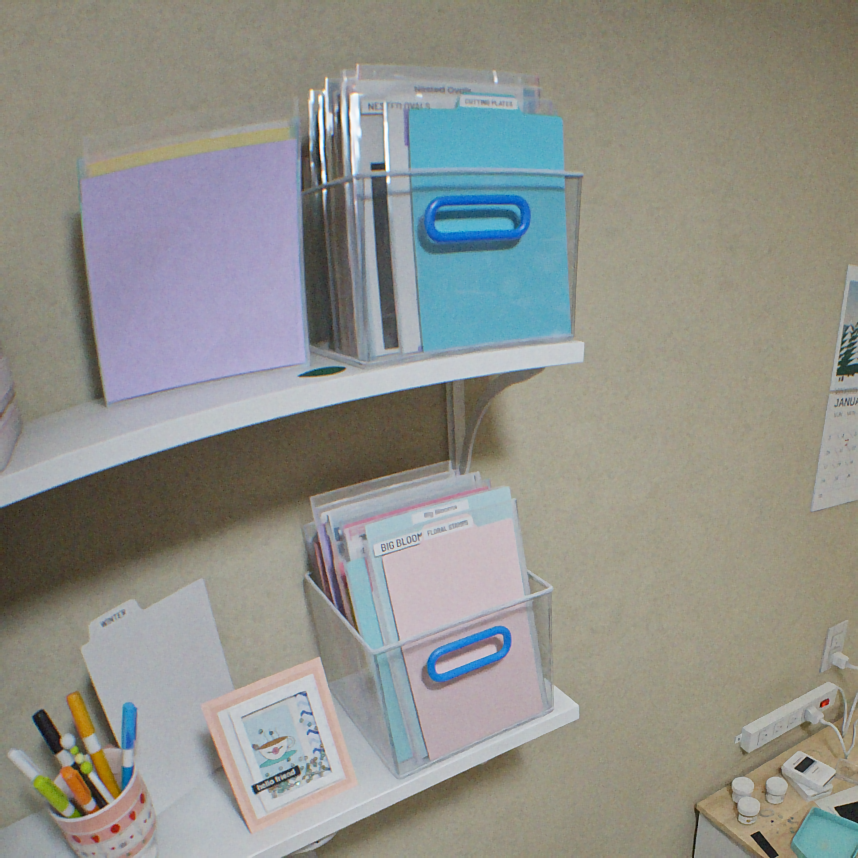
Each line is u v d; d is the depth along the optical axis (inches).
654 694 50.58
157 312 16.42
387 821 39.48
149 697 23.04
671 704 52.49
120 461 14.77
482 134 17.45
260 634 28.78
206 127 16.08
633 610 44.89
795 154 33.24
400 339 19.42
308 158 18.32
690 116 28.09
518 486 34.53
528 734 31.35
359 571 24.69
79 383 18.15
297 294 18.23
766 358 40.96
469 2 18.70
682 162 29.54
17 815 23.17
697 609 49.06
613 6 22.09
